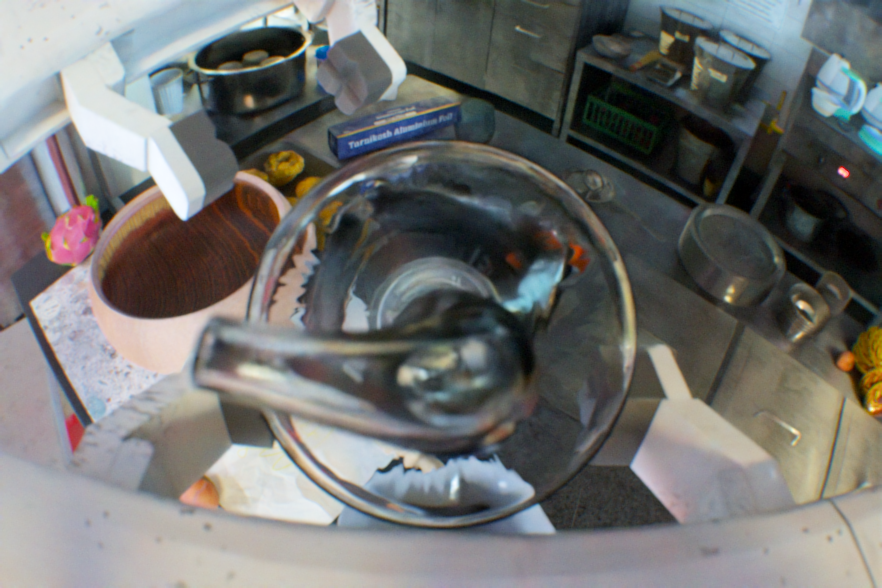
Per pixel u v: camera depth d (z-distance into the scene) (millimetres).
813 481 649
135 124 98
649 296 879
